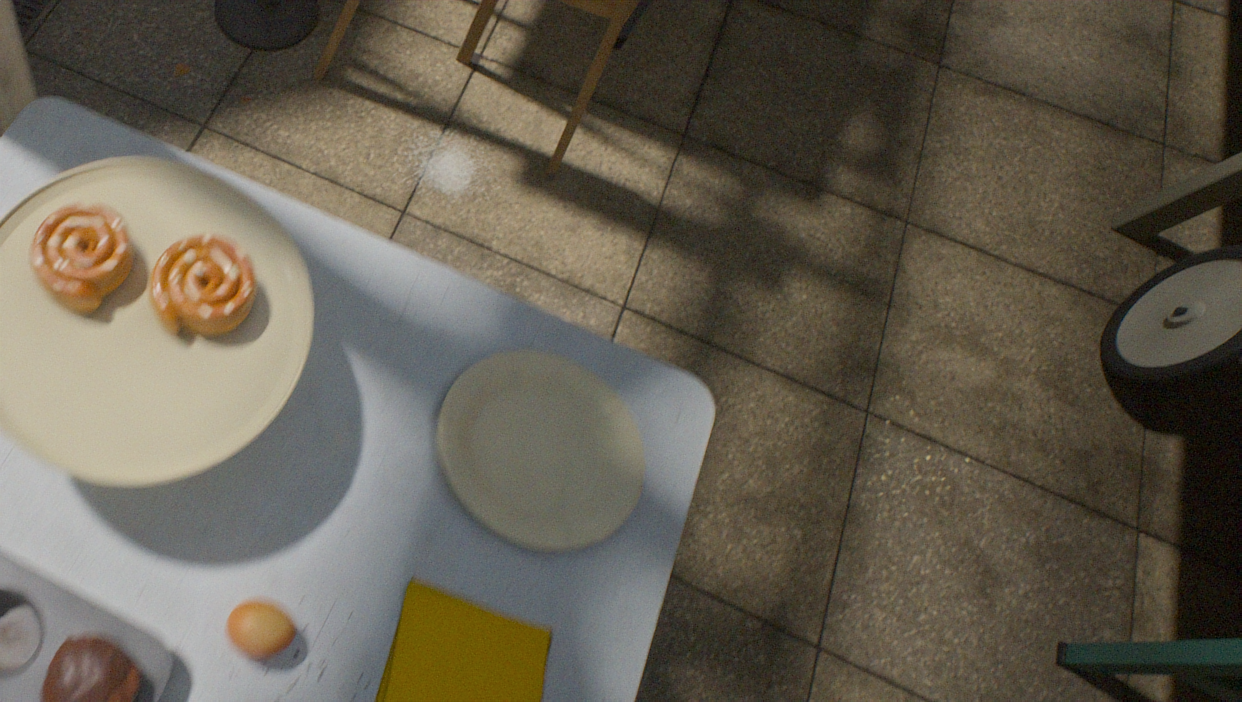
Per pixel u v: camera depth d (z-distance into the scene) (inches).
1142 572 53.05
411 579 24.04
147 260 23.25
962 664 50.81
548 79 68.21
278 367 22.02
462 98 67.48
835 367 58.41
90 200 24.01
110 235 22.14
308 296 22.50
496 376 26.03
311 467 25.34
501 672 22.92
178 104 66.98
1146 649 46.38
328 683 22.96
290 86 67.77
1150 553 53.52
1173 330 54.54
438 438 25.11
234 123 66.29
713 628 51.53
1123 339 57.79
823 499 54.73
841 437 56.40
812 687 50.38
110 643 21.25
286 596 23.85
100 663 20.43
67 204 23.95
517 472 25.19
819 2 71.70
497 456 25.38
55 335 22.34
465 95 67.52
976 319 59.98
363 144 65.57
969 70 68.92
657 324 59.61
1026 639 51.41
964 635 51.47
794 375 58.15
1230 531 54.13
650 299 60.39
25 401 21.60
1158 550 53.60
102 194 24.09
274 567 24.17
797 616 51.84
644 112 66.96
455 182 64.23
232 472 25.26
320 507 24.86
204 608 23.71
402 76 68.25
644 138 65.98
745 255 61.88
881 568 53.02
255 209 23.73
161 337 22.34
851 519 54.23
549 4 71.40
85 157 29.72
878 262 61.73
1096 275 61.43
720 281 61.01
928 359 58.73
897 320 59.90
